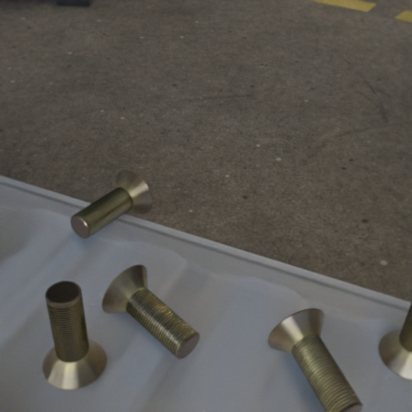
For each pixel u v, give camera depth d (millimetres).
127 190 382
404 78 889
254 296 343
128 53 945
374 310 334
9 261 362
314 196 652
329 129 767
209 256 366
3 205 416
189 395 290
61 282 280
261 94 841
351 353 315
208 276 362
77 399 290
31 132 749
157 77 878
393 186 670
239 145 733
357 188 665
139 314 310
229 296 346
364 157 716
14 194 413
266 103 820
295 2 1145
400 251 583
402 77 892
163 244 376
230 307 337
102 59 925
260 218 620
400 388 295
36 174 677
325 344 322
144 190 382
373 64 927
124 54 941
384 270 562
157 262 364
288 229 607
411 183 675
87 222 358
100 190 655
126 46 966
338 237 598
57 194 403
